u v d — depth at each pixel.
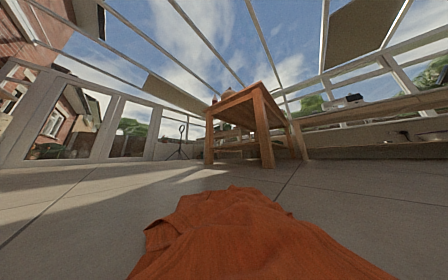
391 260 0.088
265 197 0.216
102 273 0.085
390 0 1.068
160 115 2.794
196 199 0.220
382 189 0.248
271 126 2.015
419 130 1.123
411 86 1.281
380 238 0.111
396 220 0.138
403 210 0.160
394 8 1.122
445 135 1.029
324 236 0.110
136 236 0.124
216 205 0.181
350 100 1.245
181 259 0.084
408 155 1.126
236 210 0.142
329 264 0.078
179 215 0.144
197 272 0.078
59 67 2.206
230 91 1.104
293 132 2.027
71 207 0.204
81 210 0.191
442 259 0.088
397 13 1.153
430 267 0.082
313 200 0.203
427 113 1.178
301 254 0.086
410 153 1.121
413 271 0.080
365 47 1.486
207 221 0.145
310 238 0.095
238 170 0.611
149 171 0.684
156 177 0.477
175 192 0.271
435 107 1.008
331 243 0.104
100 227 0.142
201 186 0.317
